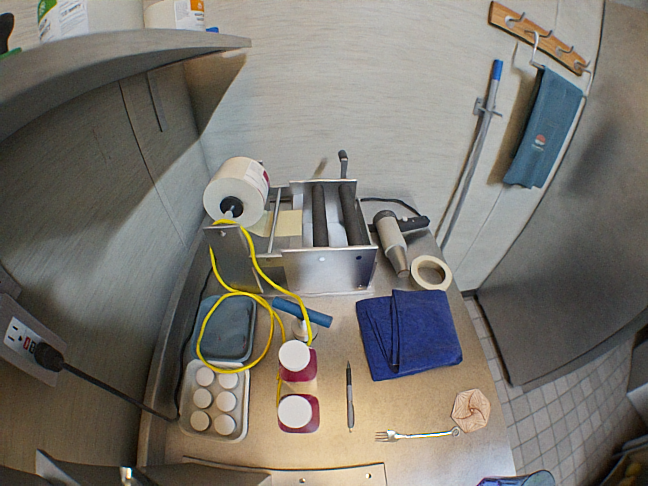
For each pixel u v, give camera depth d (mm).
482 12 363
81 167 215
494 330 1255
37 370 91
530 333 939
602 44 255
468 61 489
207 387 363
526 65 458
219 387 366
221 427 302
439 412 340
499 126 639
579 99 427
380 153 725
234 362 390
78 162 207
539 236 917
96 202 257
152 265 419
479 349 425
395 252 556
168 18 202
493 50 448
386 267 593
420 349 405
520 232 1064
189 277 494
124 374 276
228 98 553
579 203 649
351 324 480
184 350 413
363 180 799
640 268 343
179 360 396
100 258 268
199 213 657
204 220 622
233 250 400
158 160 430
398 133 675
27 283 122
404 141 695
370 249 424
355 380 395
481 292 1428
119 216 317
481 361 405
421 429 321
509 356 1077
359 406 359
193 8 217
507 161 744
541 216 895
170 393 337
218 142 648
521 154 620
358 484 248
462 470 250
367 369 411
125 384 270
